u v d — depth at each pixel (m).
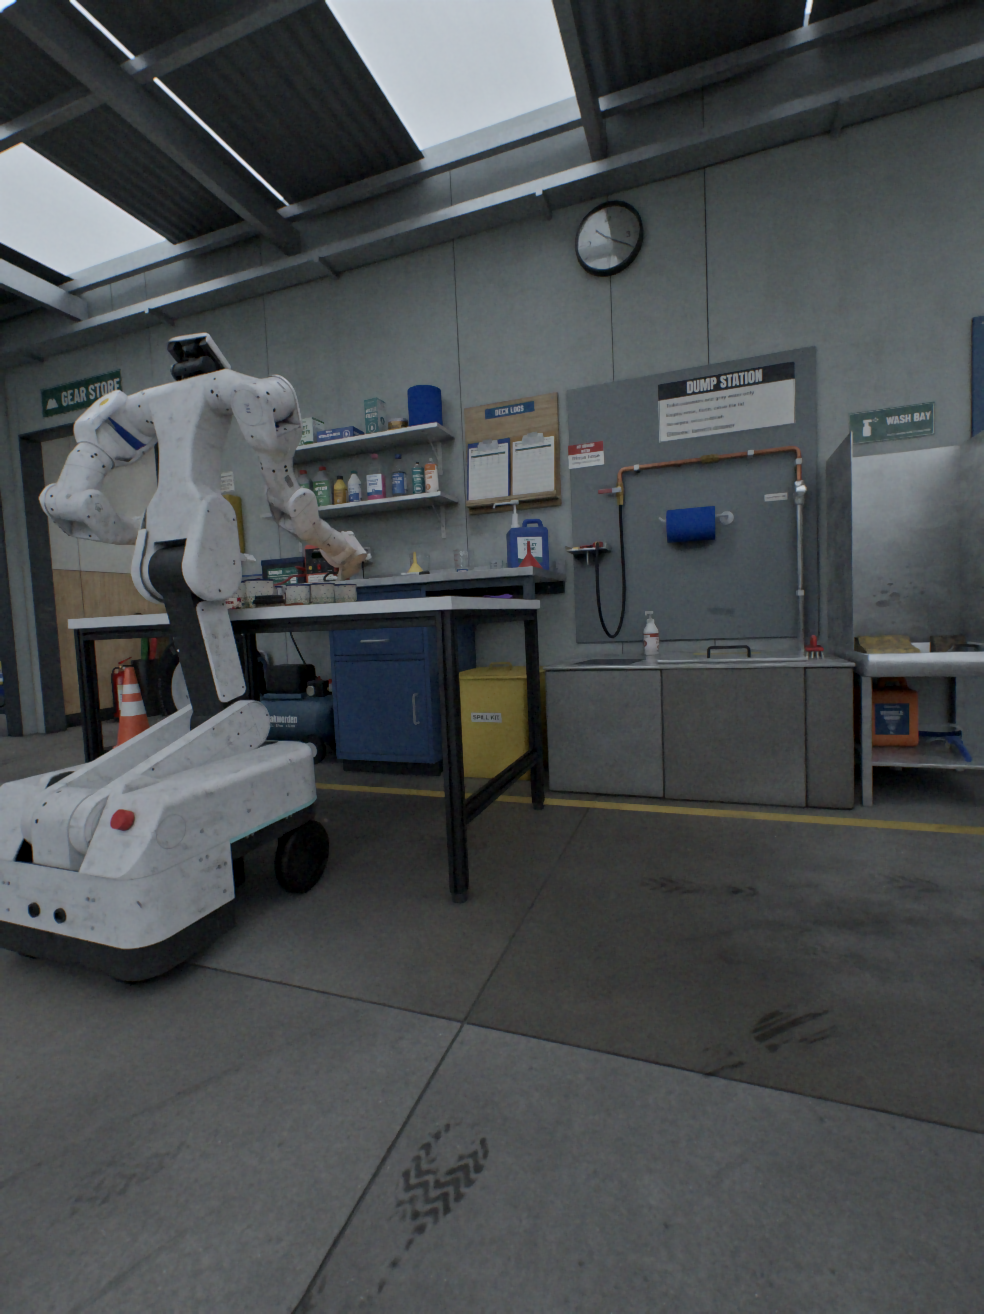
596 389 2.758
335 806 2.262
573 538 2.845
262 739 1.598
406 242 2.958
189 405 1.452
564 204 2.735
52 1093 0.902
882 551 2.416
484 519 3.010
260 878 1.642
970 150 2.236
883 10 2.196
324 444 3.050
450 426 3.038
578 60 2.174
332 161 2.943
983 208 2.235
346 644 2.691
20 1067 0.960
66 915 1.154
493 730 2.522
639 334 2.690
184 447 1.452
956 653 1.871
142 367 3.722
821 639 2.525
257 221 2.958
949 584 2.346
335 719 2.741
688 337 2.620
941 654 1.885
